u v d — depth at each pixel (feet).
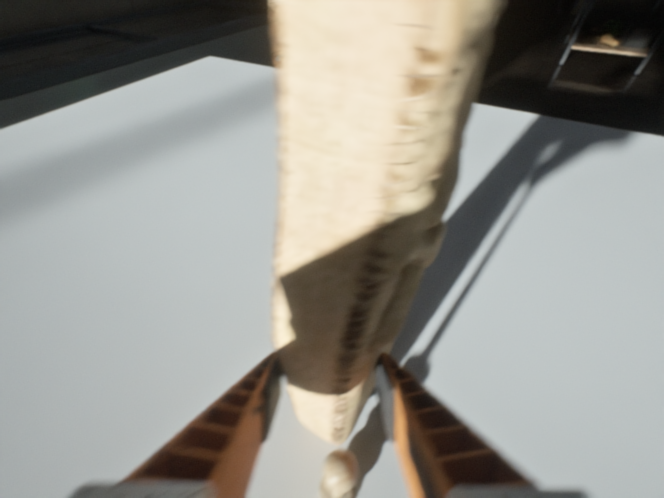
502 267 0.969
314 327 0.293
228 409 0.291
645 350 0.771
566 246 1.029
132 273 0.977
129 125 1.762
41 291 0.932
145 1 4.963
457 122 0.192
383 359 0.415
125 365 0.765
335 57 0.170
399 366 0.392
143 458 0.627
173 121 1.791
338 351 0.296
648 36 10.375
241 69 2.482
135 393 0.717
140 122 1.789
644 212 1.146
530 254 1.006
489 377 0.730
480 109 1.841
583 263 0.975
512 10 19.726
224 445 0.256
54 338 0.821
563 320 0.834
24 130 1.738
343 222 0.227
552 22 16.922
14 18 3.820
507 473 0.218
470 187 1.277
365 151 0.191
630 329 0.812
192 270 0.982
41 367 0.765
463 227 1.104
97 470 0.614
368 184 0.203
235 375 0.743
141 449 0.638
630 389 0.706
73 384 0.734
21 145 1.609
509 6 20.812
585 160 1.413
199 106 1.946
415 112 0.168
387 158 0.188
